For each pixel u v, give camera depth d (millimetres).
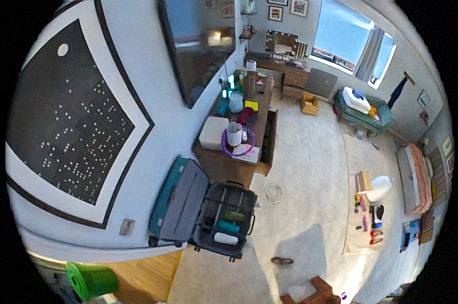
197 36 588
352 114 1922
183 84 652
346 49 1455
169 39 432
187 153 1015
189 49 575
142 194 591
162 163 728
